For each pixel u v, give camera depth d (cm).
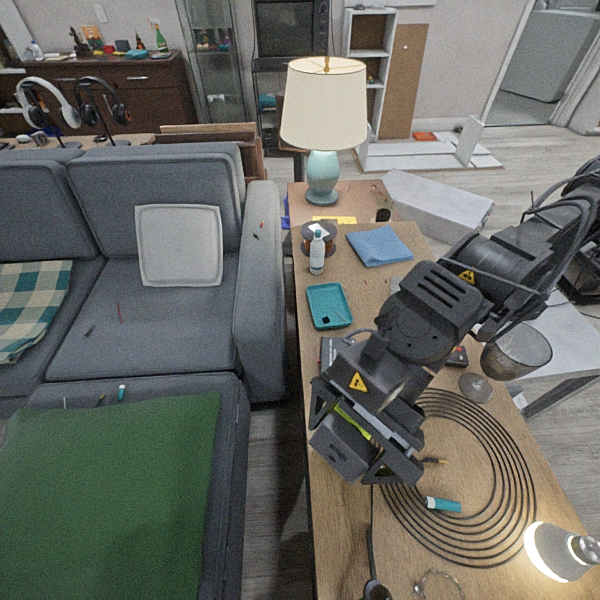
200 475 72.8
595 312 163.4
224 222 124.8
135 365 99.4
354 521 44.5
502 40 284.0
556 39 375.5
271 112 264.9
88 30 255.5
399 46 279.3
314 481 48.0
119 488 66.0
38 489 66.0
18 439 75.6
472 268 25.9
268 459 116.9
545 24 380.0
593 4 493.3
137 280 125.5
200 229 116.6
